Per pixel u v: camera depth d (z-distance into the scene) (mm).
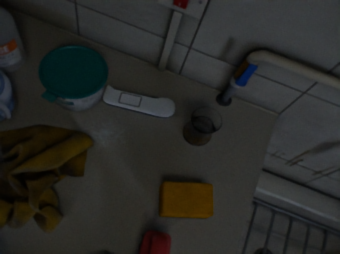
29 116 693
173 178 687
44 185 593
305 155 930
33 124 687
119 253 611
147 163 692
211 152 726
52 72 652
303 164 981
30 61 748
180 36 677
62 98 653
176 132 732
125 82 765
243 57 666
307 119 777
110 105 726
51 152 617
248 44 630
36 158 602
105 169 672
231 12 577
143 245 590
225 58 688
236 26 601
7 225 588
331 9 506
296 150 923
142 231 633
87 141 661
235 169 718
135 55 790
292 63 605
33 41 771
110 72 769
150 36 710
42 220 603
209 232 653
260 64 667
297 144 892
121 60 788
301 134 842
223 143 739
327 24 532
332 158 893
